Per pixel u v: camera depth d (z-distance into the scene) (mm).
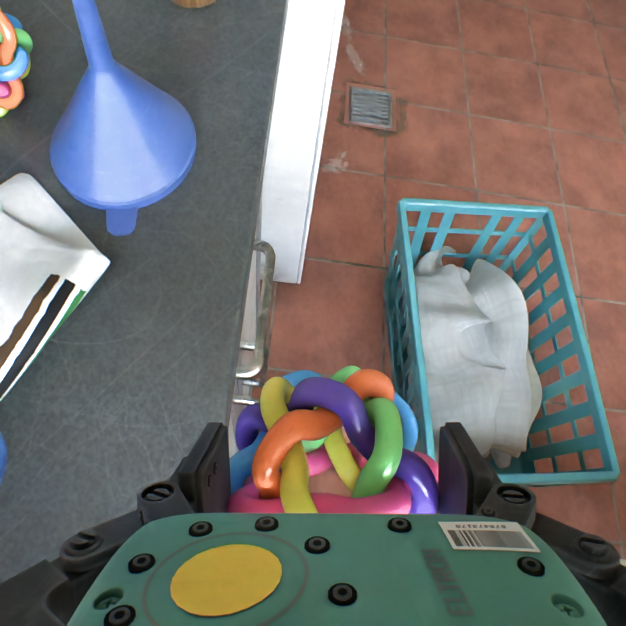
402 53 1755
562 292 1070
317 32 692
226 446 178
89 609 84
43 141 385
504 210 1126
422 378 932
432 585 86
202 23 460
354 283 1347
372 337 1288
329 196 1458
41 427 298
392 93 1664
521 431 1020
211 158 396
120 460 296
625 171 1640
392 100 1650
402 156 1553
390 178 1511
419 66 1736
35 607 106
